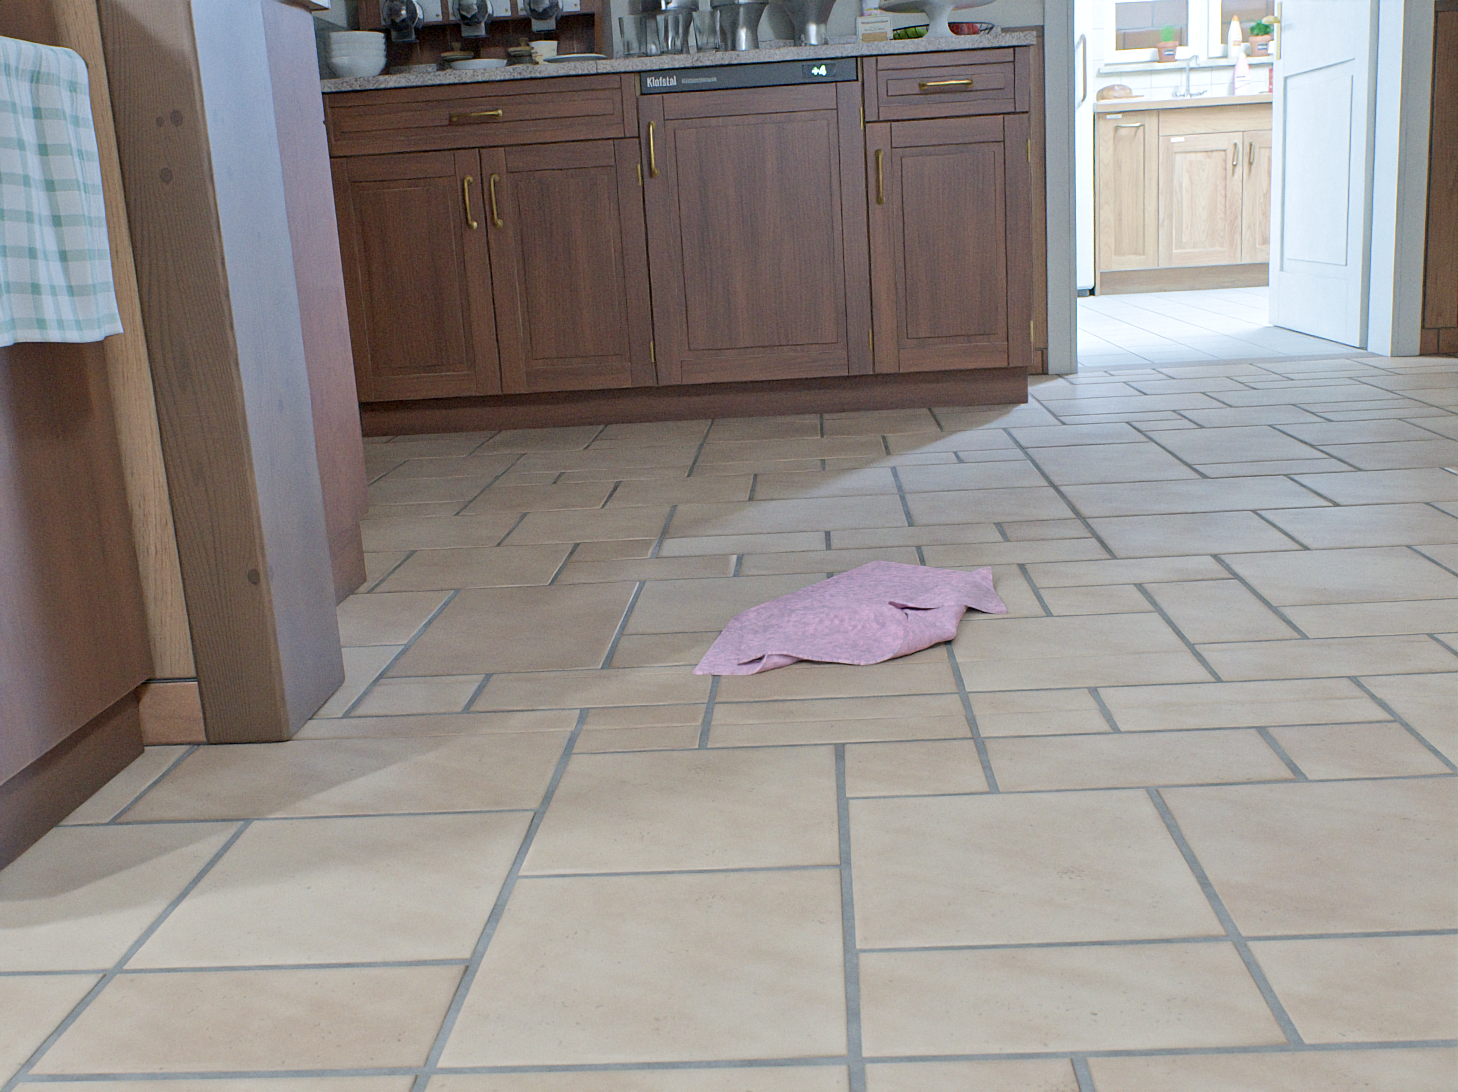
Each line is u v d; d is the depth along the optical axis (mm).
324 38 3605
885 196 3553
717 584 2119
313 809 1383
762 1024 973
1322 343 4623
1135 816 1257
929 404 3736
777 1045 948
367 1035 988
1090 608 1883
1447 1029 917
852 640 1775
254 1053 974
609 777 1417
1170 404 3552
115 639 1470
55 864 1293
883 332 3629
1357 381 3763
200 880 1248
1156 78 7401
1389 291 4172
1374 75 4208
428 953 1095
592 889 1184
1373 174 4272
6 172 1176
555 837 1288
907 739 1473
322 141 2151
